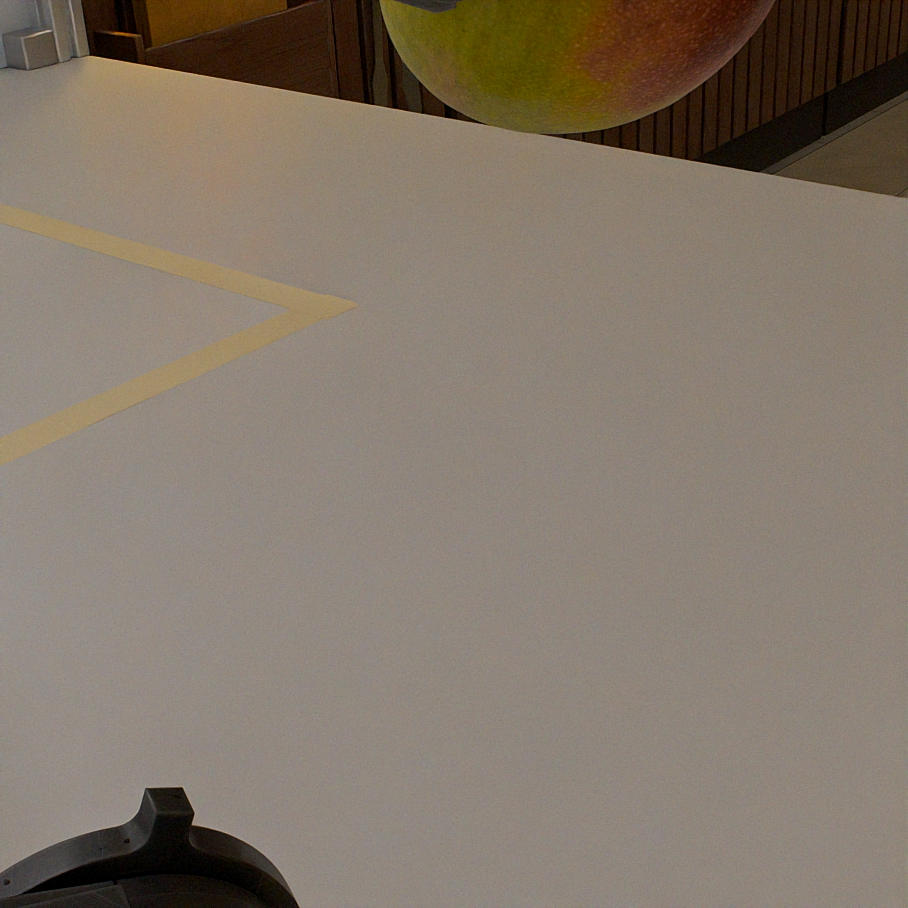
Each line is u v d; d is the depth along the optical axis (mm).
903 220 1062
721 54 331
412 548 710
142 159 1290
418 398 851
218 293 1008
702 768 562
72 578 702
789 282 972
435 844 534
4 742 597
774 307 938
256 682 624
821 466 758
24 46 1584
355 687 617
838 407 814
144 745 591
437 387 862
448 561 698
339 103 1416
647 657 624
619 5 308
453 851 530
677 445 786
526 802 550
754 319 923
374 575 691
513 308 959
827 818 535
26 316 990
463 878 518
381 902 510
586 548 702
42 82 1549
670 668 617
